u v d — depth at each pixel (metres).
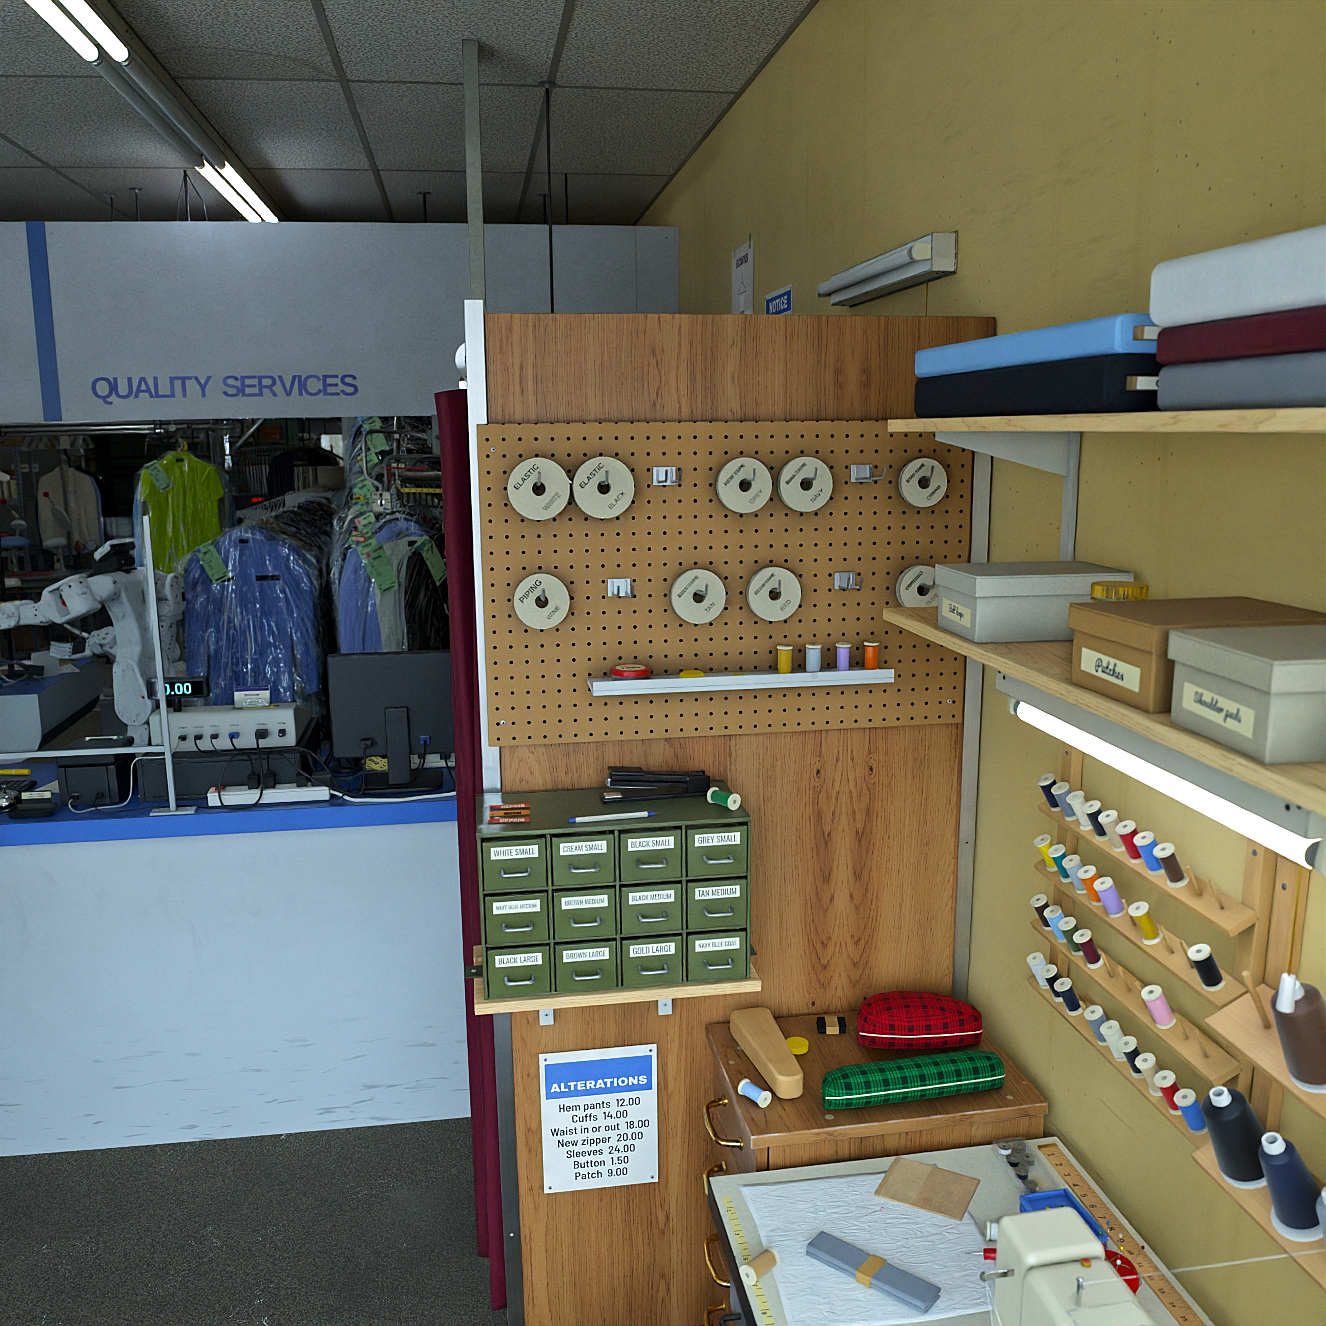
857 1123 1.784
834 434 1.928
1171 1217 1.551
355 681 3.040
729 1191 1.688
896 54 2.353
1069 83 1.692
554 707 1.939
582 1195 2.147
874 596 1.992
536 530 1.879
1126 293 1.575
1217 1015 1.309
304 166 4.530
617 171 4.714
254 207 4.830
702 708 1.980
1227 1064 1.372
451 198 5.204
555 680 1.931
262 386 4.642
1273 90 1.263
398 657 3.046
